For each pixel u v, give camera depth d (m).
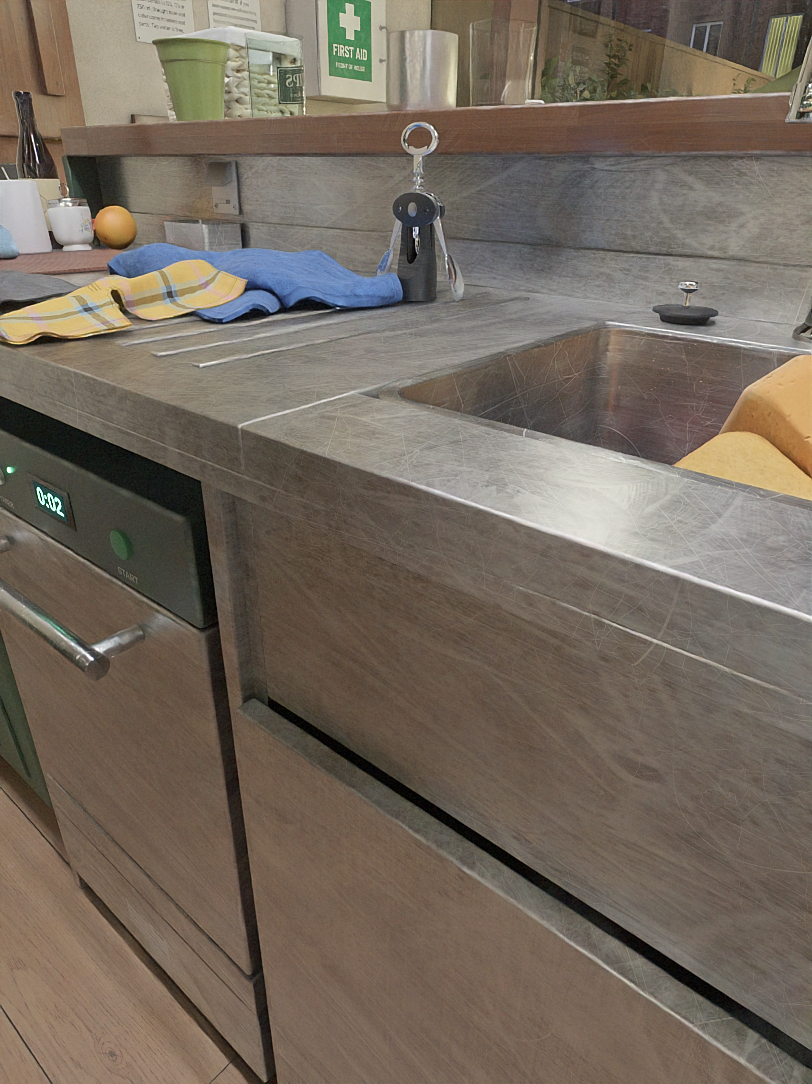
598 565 0.267
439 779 0.447
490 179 0.832
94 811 0.917
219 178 1.093
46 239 1.093
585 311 0.725
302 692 0.517
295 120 0.911
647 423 0.672
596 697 0.344
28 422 0.698
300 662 0.505
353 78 2.575
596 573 0.269
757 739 0.296
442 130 0.784
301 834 0.548
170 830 0.754
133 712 0.704
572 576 0.277
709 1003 0.358
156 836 0.790
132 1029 0.957
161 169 1.210
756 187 0.664
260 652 0.537
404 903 0.484
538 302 0.772
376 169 0.929
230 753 0.623
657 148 0.652
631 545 0.265
